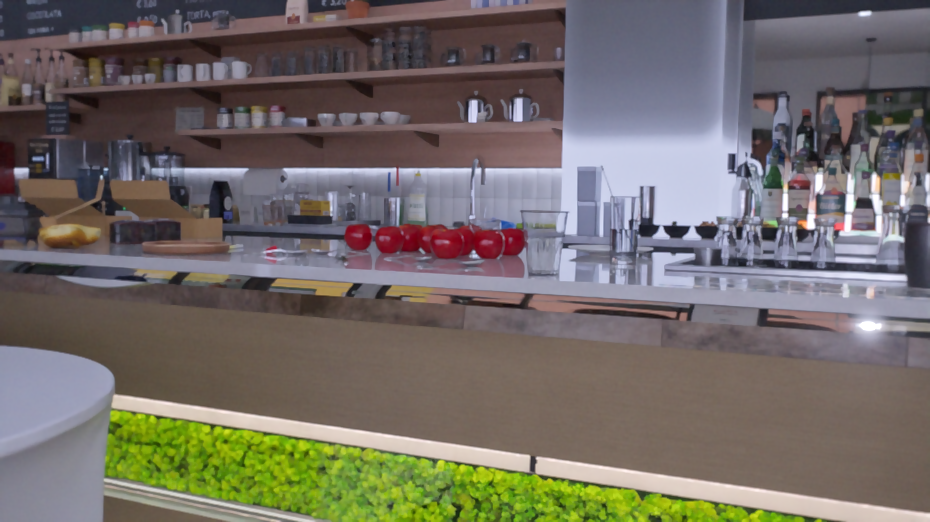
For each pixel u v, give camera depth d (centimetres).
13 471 141.9
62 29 542.0
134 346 208.7
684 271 173.6
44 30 548.7
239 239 274.2
